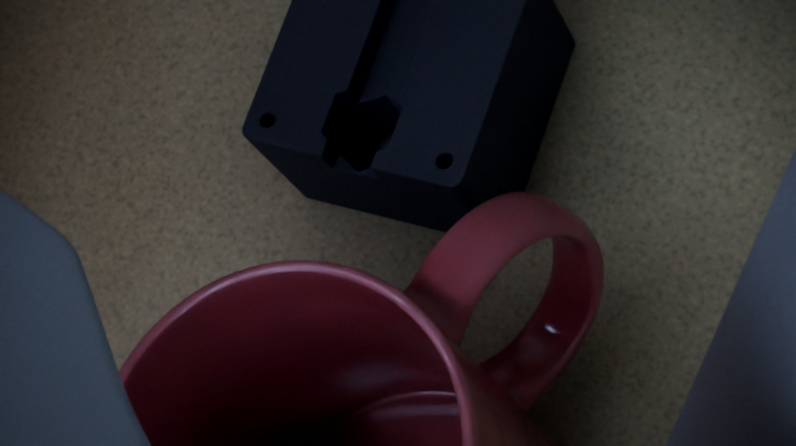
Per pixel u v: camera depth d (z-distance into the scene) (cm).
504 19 43.9
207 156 50.1
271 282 37.6
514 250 37.5
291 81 45.1
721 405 17.2
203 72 51.1
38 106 52.4
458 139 43.1
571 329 43.2
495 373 42.6
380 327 40.2
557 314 43.3
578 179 46.5
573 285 42.6
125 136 51.2
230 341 39.6
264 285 37.8
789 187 16.4
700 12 47.0
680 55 46.8
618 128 46.6
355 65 44.7
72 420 10.6
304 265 37.0
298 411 44.1
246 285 37.6
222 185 49.6
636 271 45.1
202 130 50.4
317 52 45.2
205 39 51.4
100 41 52.5
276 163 46.3
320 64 45.0
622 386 44.2
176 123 50.8
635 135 46.4
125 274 49.6
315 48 45.2
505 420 37.7
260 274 37.3
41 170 51.6
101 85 52.0
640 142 46.3
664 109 46.4
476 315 46.1
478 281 37.2
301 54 45.3
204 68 51.1
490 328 45.8
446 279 37.3
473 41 43.9
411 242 47.3
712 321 44.1
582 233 39.7
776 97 45.6
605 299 45.1
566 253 41.7
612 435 43.9
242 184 49.5
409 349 41.7
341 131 45.4
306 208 48.6
